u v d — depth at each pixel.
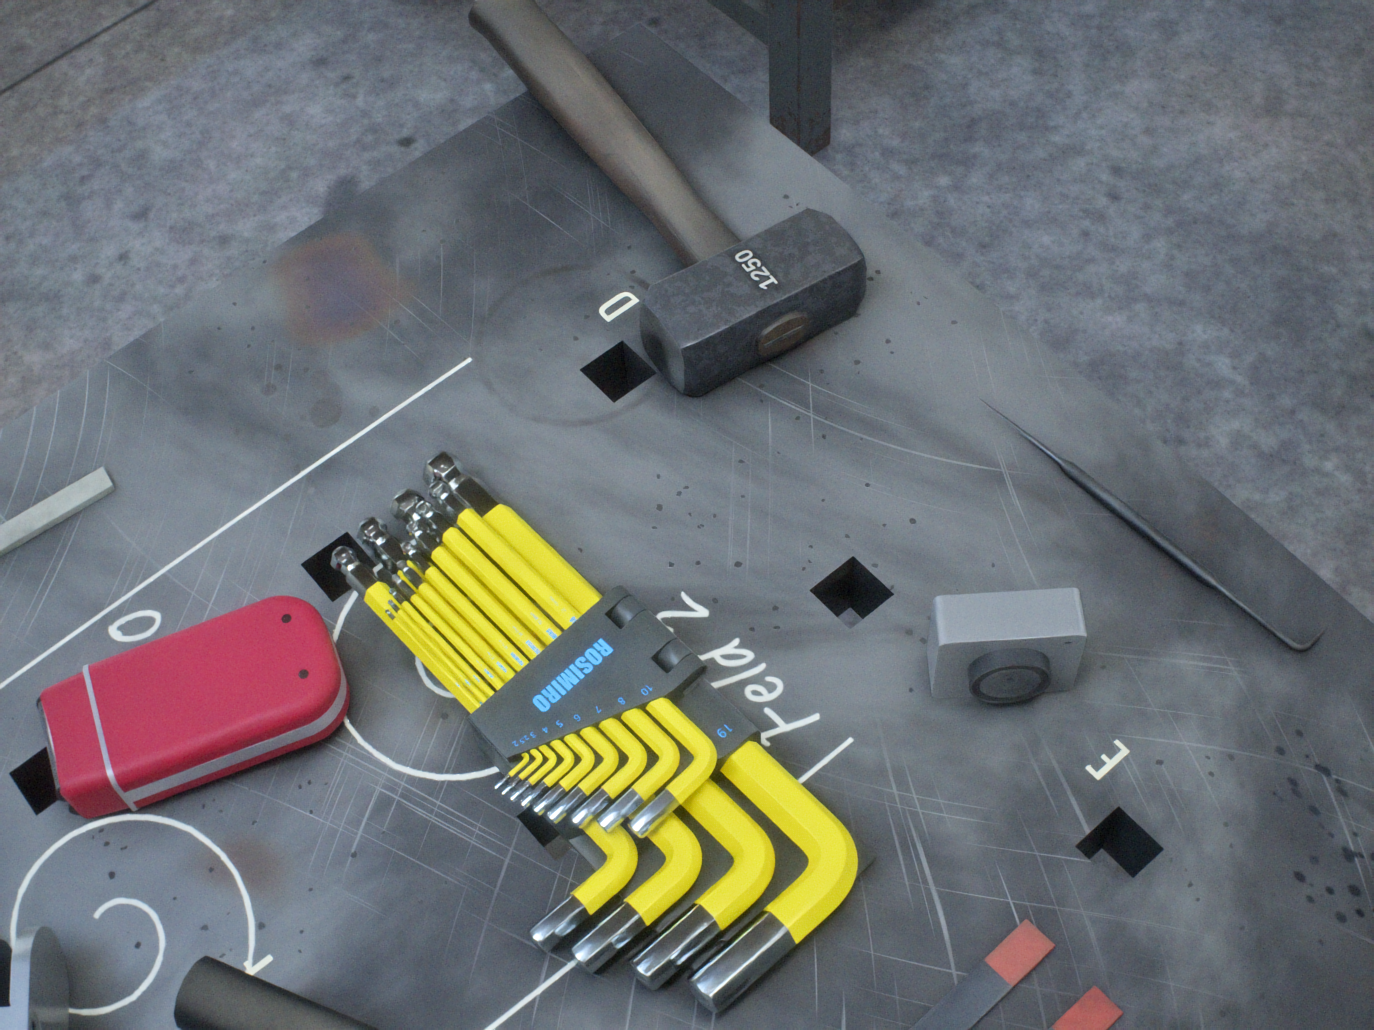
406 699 0.774
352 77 2.150
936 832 0.732
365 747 0.761
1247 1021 0.681
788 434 0.840
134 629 0.798
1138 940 0.702
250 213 2.038
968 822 0.733
